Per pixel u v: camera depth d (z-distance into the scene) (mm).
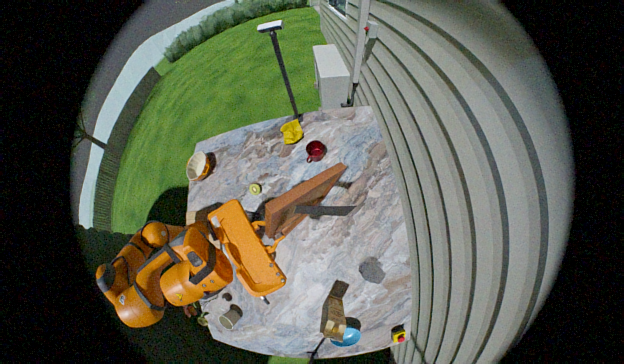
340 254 611
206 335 620
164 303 144
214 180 745
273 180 723
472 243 330
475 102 255
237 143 803
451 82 326
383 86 853
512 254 140
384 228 630
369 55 892
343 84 1208
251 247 235
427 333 436
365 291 552
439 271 502
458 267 379
